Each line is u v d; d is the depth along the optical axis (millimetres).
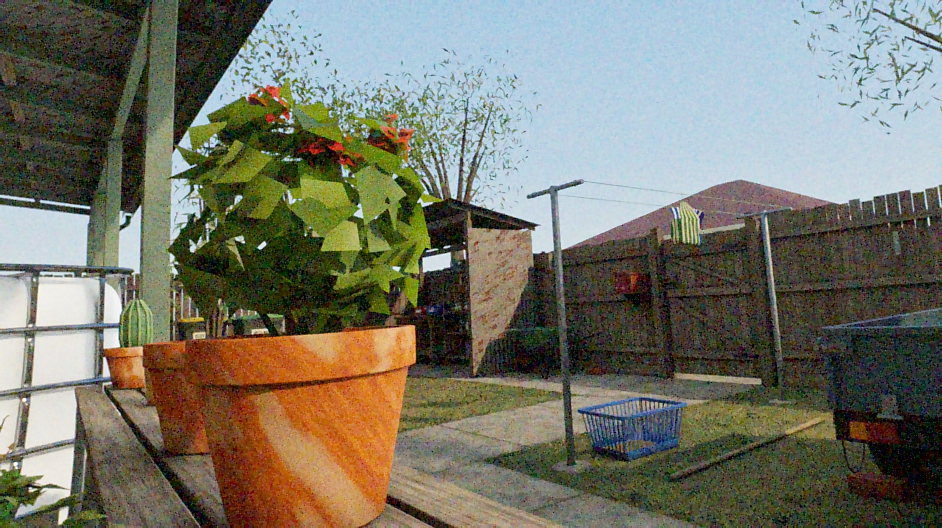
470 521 436
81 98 3977
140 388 1494
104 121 4017
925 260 4814
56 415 2072
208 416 412
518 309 8329
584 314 7933
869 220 5134
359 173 421
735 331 6141
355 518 425
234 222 416
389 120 473
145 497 531
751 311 6008
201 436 699
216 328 765
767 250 5009
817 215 5541
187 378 418
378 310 473
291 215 520
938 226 4745
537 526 419
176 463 660
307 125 431
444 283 9744
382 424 442
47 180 5723
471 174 14948
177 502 513
